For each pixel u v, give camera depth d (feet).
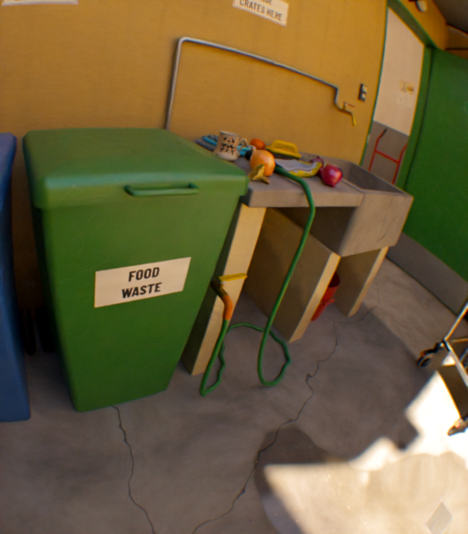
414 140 6.788
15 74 2.852
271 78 4.013
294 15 3.505
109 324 2.714
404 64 7.101
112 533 2.193
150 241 2.379
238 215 3.002
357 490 2.531
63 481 2.648
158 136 2.911
